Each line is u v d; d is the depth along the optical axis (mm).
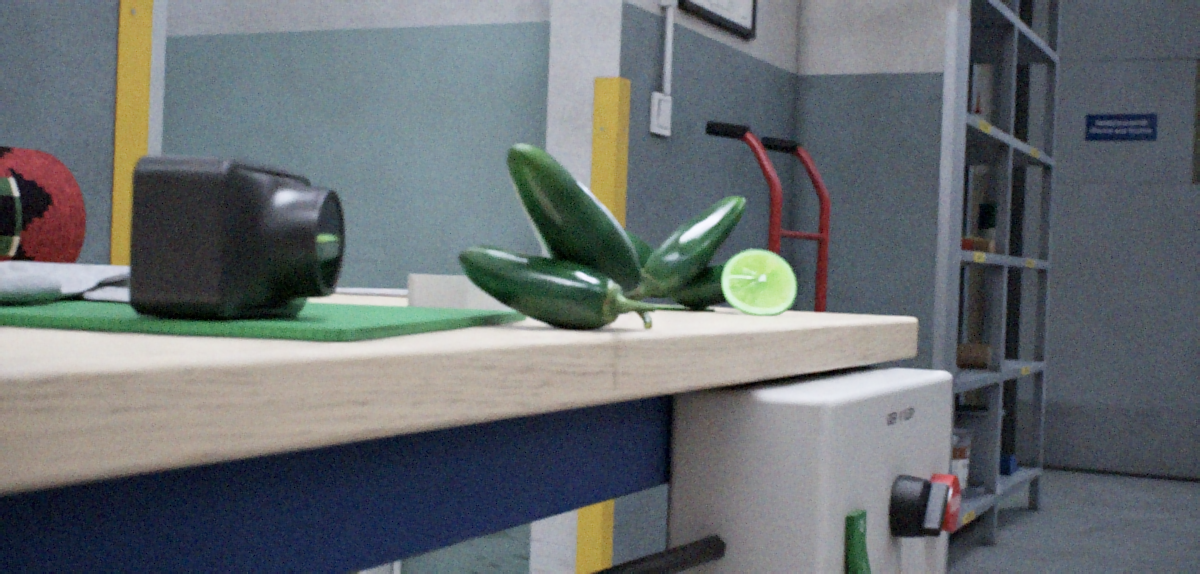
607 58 2934
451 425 521
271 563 513
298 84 3488
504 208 3256
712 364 742
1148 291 6698
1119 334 6749
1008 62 4792
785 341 843
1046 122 5572
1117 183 6760
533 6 3230
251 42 3546
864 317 1068
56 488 423
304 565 530
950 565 4432
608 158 2929
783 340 840
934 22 3766
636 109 3006
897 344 1071
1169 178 6665
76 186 898
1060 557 4632
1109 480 6542
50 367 354
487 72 3276
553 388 587
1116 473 6800
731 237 3522
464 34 3301
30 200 860
